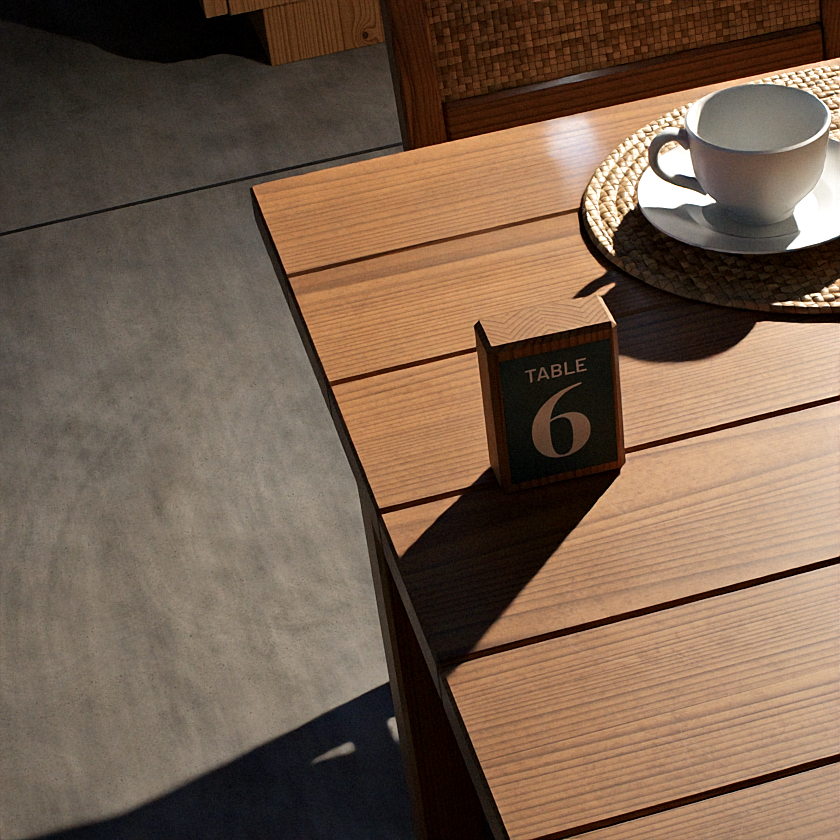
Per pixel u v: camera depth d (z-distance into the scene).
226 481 2.384
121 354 2.621
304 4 3.180
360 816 1.944
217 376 2.557
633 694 0.967
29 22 3.472
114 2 3.495
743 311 1.208
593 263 1.268
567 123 1.413
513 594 1.033
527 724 0.959
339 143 3.000
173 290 2.729
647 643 0.993
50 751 2.060
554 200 1.333
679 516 1.066
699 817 0.901
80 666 2.157
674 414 1.136
